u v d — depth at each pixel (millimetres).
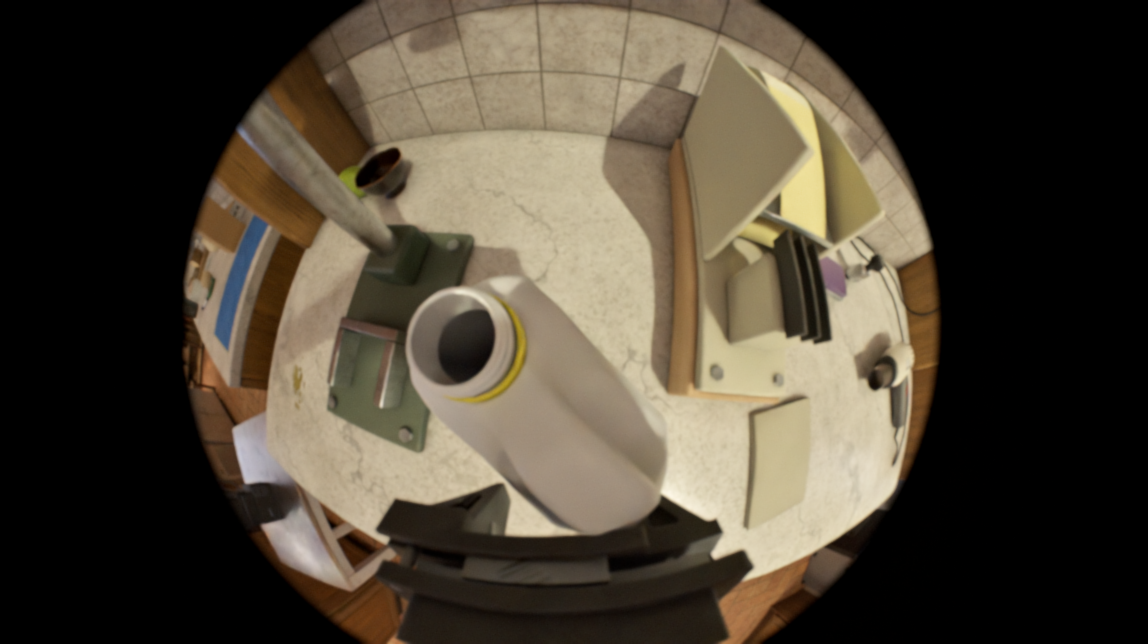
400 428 207
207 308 279
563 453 59
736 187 143
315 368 235
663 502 84
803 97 94
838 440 196
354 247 279
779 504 177
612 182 292
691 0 83
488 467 211
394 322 235
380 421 208
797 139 73
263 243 306
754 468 194
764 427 204
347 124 260
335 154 267
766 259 139
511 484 98
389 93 234
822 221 116
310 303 259
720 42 125
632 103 253
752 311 152
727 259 201
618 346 240
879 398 202
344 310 255
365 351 227
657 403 225
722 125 152
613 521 55
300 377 231
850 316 242
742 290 168
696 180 216
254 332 313
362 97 225
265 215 176
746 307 160
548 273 260
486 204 286
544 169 300
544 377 82
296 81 103
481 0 113
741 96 113
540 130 325
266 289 341
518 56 201
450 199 291
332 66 138
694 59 163
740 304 169
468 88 249
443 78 227
